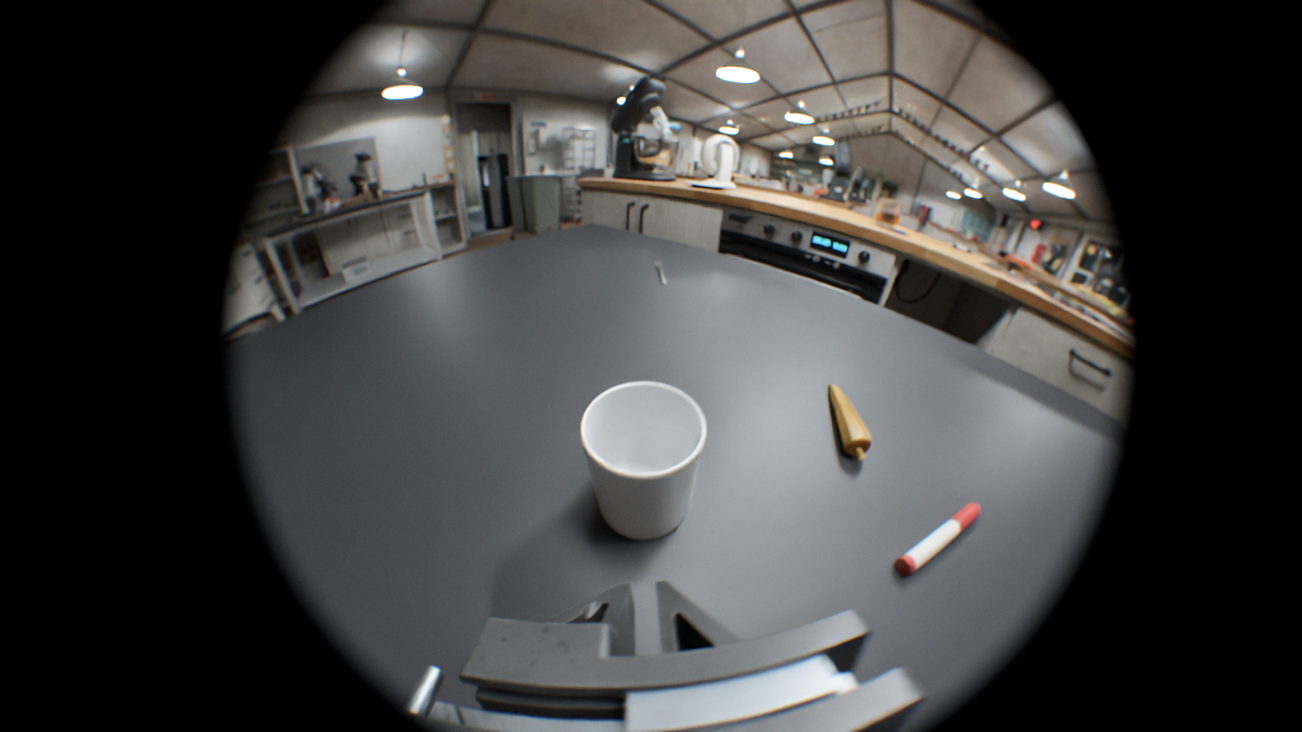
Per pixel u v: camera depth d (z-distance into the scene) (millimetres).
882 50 3111
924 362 475
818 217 812
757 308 590
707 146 1188
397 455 235
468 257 769
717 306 580
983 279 586
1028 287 554
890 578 182
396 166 2571
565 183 4802
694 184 1066
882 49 3081
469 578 164
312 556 128
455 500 214
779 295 662
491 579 168
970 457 286
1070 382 492
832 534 221
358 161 1527
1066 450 279
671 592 87
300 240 1909
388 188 2478
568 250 836
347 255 2162
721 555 207
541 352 410
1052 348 511
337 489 184
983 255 1741
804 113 3390
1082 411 364
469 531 194
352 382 304
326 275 2169
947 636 132
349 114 1826
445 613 138
